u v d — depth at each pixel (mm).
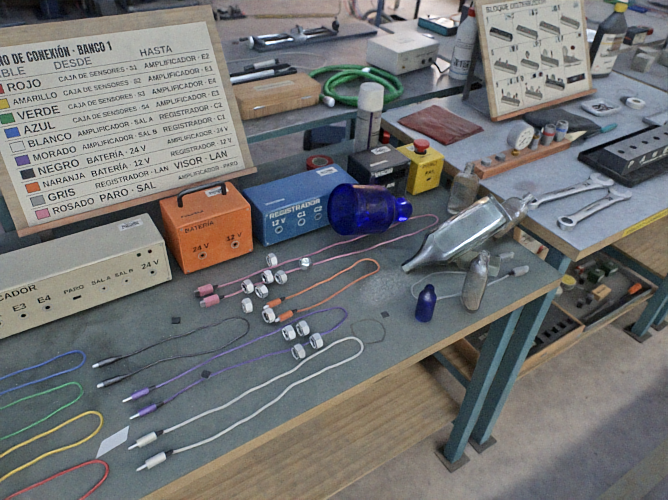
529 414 1751
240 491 1295
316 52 1863
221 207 1002
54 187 934
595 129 1468
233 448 760
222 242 1029
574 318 1733
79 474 719
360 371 877
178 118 1028
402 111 1524
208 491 1291
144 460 739
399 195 1252
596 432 1712
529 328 1298
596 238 1097
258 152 2996
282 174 1339
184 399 818
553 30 1561
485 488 1549
